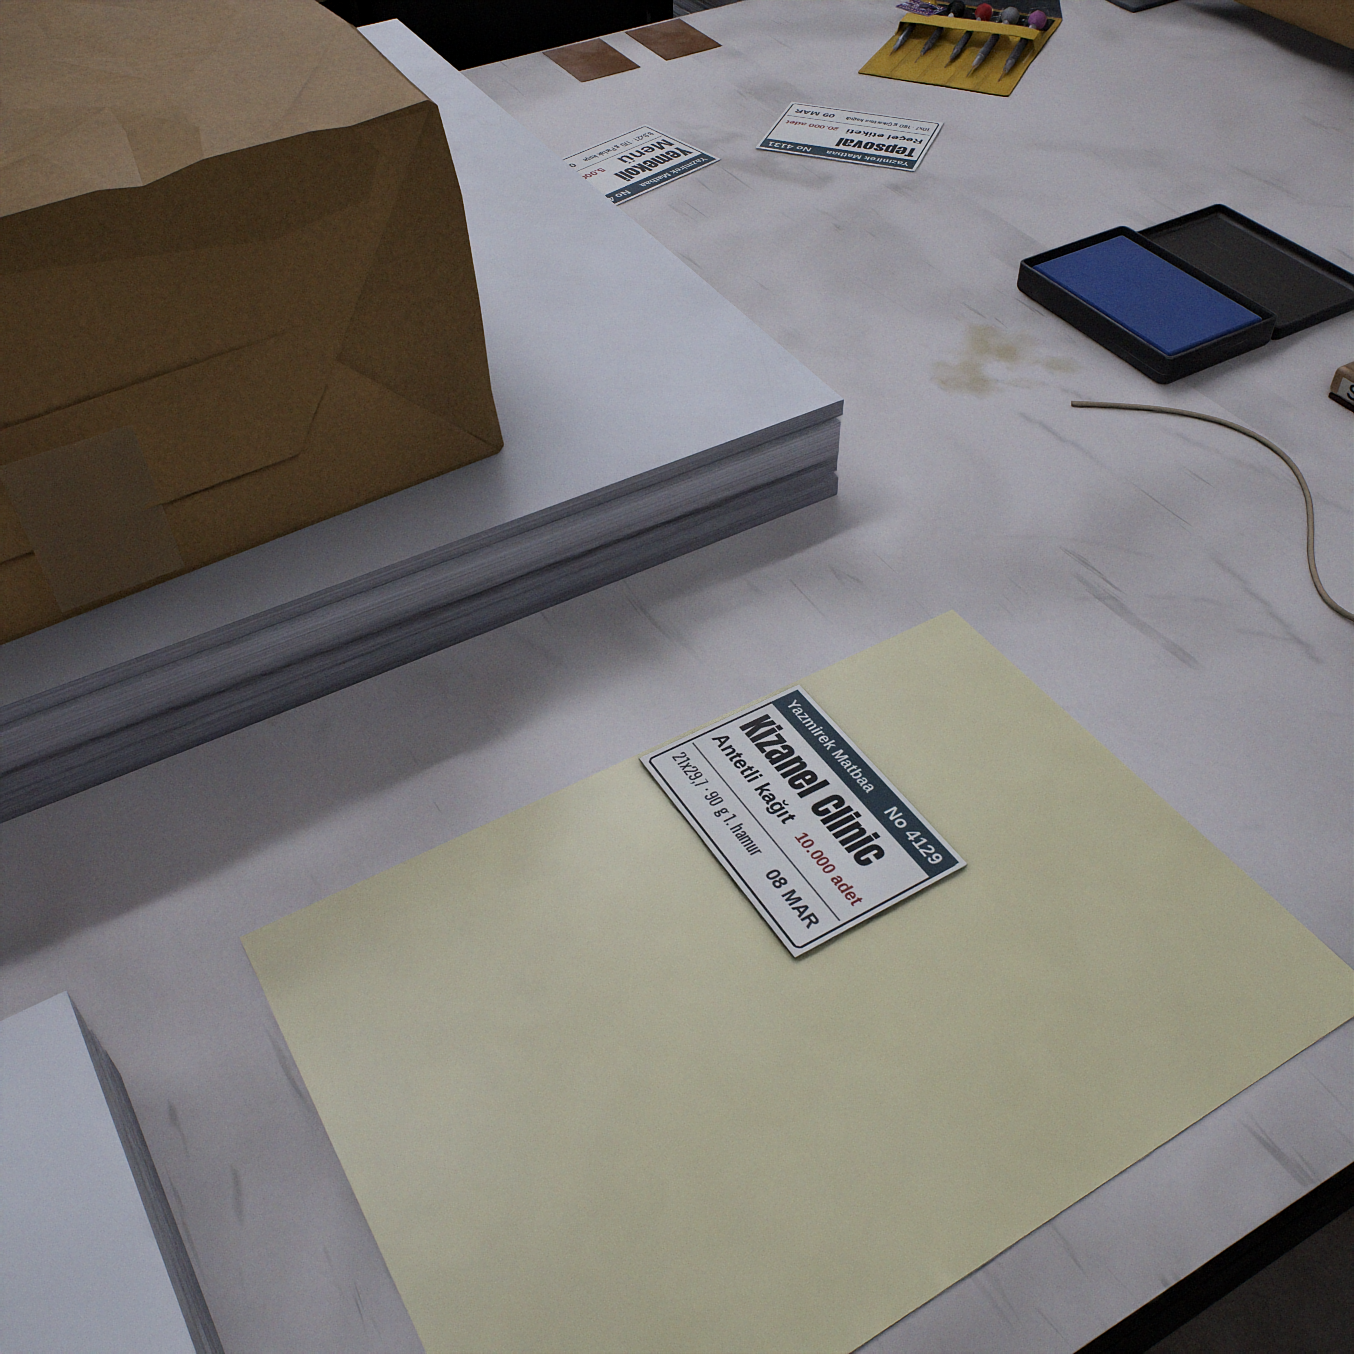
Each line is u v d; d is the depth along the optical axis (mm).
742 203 811
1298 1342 1008
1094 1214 390
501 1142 409
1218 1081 416
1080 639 550
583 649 554
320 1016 440
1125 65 932
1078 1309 372
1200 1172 397
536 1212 394
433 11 2368
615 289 650
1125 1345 396
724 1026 433
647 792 500
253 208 450
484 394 542
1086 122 873
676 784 500
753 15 1012
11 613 486
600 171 843
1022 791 496
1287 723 516
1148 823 484
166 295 450
